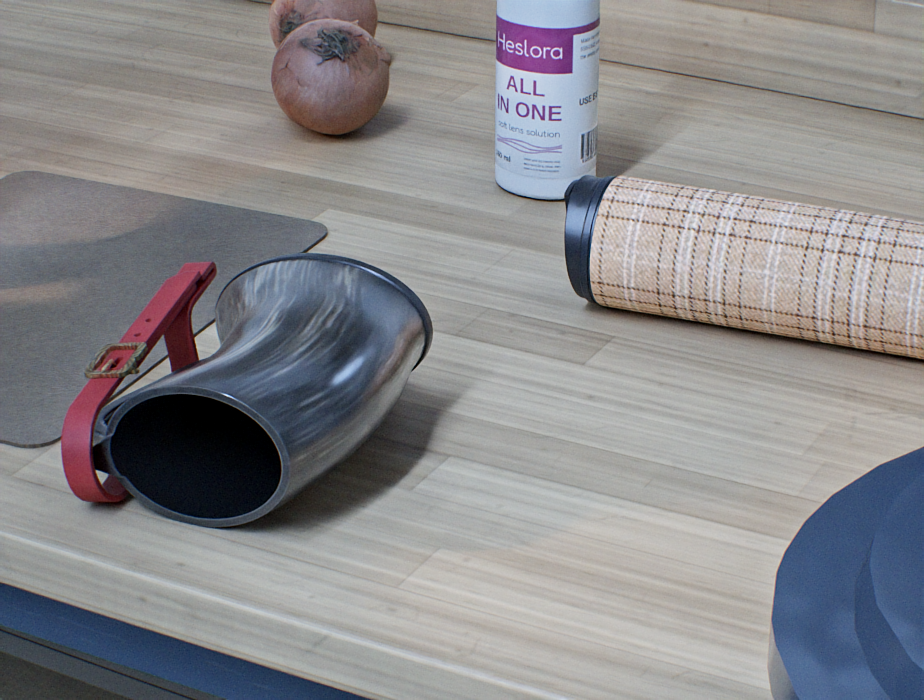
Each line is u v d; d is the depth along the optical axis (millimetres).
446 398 1253
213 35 1774
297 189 1505
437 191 1504
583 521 1141
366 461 1192
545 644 1046
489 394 1257
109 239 1429
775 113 1635
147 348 1167
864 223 1281
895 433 1221
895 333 1269
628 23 1704
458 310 1348
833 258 1272
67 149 1567
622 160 1553
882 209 1485
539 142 1471
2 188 1501
